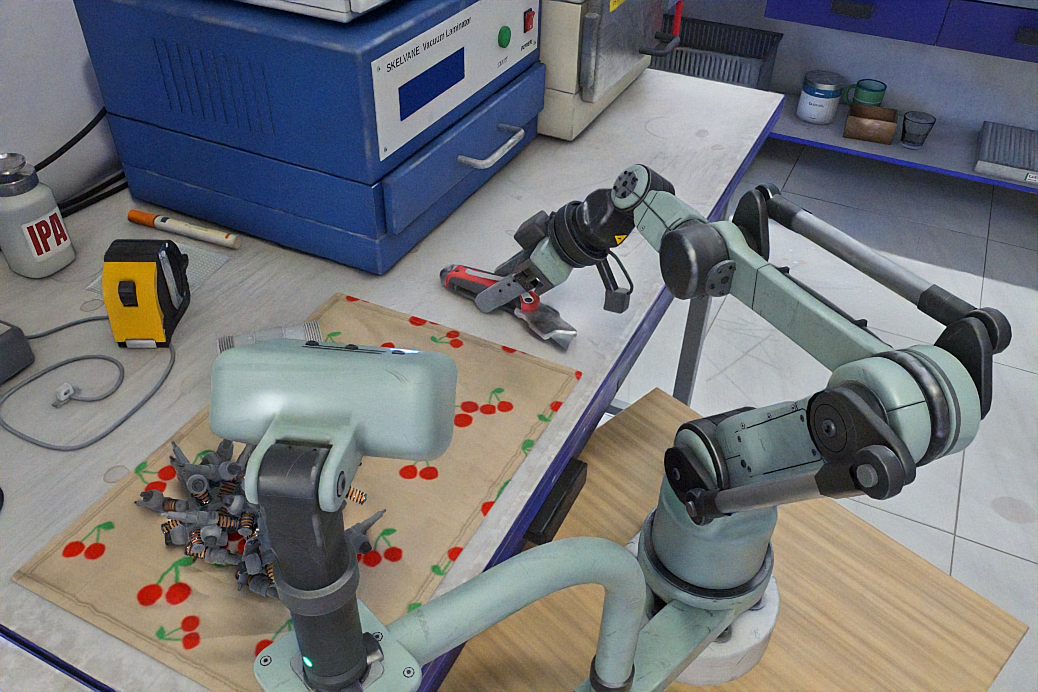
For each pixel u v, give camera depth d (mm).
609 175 1015
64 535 585
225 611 541
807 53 2797
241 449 651
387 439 327
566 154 1056
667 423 964
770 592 738
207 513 562
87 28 813
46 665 511
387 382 326
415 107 787
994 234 2483
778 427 536
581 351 756
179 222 882
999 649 750
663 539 677
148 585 555
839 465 425
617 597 515
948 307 461
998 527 1632
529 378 724
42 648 521
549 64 1021
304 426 326
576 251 710
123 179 980
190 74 784
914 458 432
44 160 841
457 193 922
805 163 2808
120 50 810
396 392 325
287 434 321
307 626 351
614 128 1118
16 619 535
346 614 355
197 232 874
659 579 684
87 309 787
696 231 598
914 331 2108
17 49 841
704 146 1082
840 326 501
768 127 1159
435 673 538
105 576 560
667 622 663
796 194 2645
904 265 2340
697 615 669
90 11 798
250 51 738
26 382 704
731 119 1149
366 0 706
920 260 2362
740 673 718
